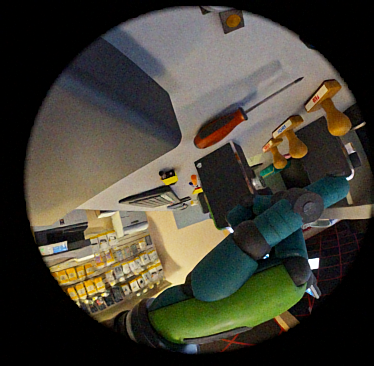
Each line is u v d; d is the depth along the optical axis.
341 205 0.415
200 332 0.073
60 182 0.089
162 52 0.088
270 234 0.076
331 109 0.185
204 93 0.139
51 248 1.303
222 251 0.082
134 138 0.075
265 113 0.218
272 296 0.068
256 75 0.135
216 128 0.180
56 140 0.057
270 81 0.150
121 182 0.295
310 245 5.180
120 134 0.069
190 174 0.422
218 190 0.286
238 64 0.117
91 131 0.060
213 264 0.081
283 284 0.069
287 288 0.068
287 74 0.145
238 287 0.074
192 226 2.894
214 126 0.181
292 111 0.240
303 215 0.074
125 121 0.062
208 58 0.104
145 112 0.069
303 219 0.074
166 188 0.438
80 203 0.139
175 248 2.803
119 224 2.192
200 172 0.306
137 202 0.451
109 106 0.054
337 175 0.073
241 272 0.074
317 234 5.809
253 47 0.103
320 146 0.310
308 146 0.329
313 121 0.312
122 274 2.107
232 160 0.271
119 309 1.864
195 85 0.126
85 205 0.359
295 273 0.070
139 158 0.096
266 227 0.078
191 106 0.152
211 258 0.084
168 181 0.344
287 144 0.471
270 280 0.071
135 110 0.063
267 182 0.935
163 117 0.083
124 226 2.152
